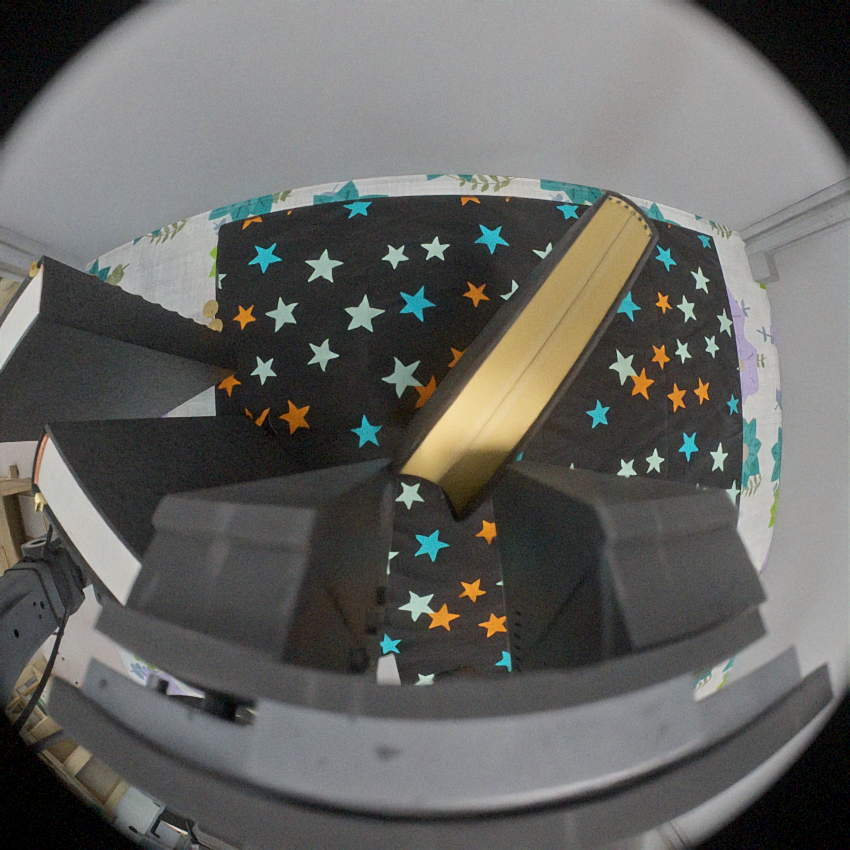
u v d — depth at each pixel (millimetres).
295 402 303
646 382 311
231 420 259
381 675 295
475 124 221
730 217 282
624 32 86
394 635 311
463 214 301
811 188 133
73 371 135
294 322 301
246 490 53
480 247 302
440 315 304
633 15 66
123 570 90
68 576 201
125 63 65
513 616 81
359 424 305
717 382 314
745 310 313
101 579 90
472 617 314
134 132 137
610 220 102
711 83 95
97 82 65
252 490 54
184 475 149
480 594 314
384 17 103
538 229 303
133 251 292
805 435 271
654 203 305
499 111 202
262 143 213
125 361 167
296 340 301
